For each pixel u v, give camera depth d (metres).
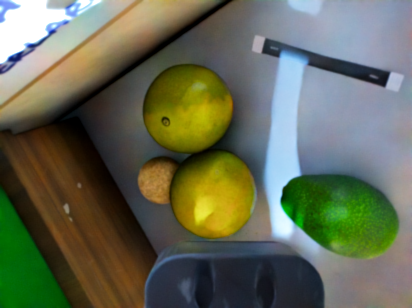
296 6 0.358
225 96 0.353
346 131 0.368
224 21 0.380
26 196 0.360
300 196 0.352
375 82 0.347
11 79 0.231
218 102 0.346
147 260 0.440
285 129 0.384
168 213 0.442
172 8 0.321
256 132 0.393
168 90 0.339
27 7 0.166
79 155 0.426
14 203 0.366
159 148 0.428
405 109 0.349
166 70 0.357
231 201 0.347
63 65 0.310
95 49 0.315
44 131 0.403
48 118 0.445
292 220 0.365
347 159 0.373
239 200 0.350
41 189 0.370
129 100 0.427
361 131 0.364
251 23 0.373
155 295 0.126
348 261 0.393
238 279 0.126
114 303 0.382
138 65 0.417
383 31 0.341
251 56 0.379
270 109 0.384
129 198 0.453
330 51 0.357
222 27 0.381
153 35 0.362
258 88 0.383
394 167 0.362
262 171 0.399
